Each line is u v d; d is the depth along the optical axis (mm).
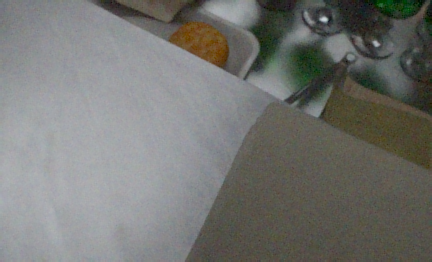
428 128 1197
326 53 1267
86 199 583
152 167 610
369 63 1274
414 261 531
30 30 660
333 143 572
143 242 574
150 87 652
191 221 591
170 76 663
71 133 612
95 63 654
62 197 580
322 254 520
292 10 1305
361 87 1227
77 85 638
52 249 556
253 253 510
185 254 575
